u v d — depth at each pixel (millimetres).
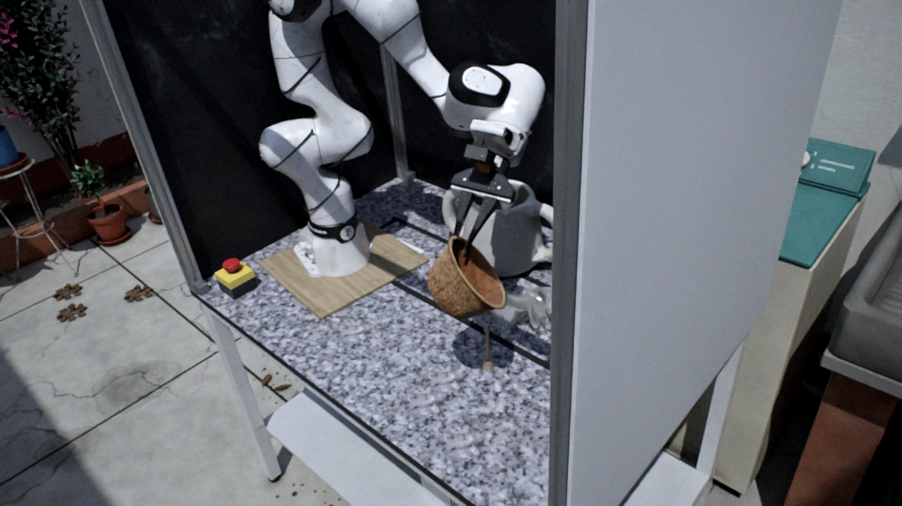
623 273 691
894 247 1361
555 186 584
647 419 955
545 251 1491
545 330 1352
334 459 1763
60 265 3163
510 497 1021
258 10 1473
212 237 1583
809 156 1601
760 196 1014
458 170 1833
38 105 3133
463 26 1570
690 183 754
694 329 983
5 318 2825
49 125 3155
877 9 1453
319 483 1973
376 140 1887
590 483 852
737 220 960
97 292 2939
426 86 1248
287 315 1460
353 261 1560
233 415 2237
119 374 2458
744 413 1638
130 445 2155
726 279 1027
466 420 1162
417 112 1840
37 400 2369
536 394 1202
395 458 1751
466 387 1231
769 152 968
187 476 2030
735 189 899
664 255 769
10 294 2978
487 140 1103
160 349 2566
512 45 1493
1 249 3076
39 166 3482
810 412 2060
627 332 762
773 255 1234
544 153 1578
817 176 1593
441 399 1209
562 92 531
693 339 998
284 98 1604
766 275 1247
